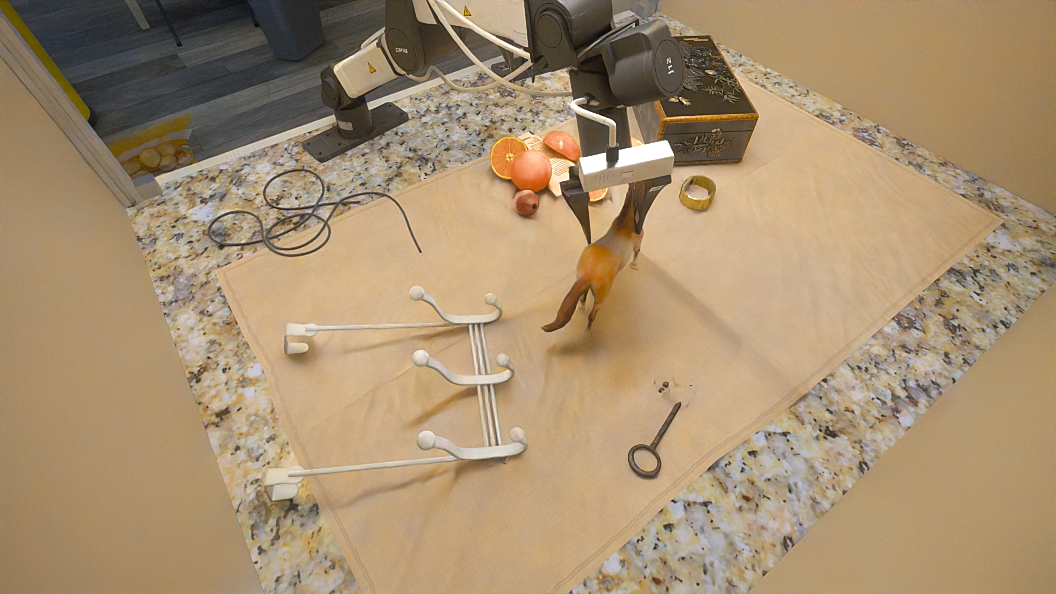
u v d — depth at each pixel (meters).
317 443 0.615
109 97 2.393
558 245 0.813
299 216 0.855
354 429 0.626
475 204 0.870
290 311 0.733
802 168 0.933
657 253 0.804
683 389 0.650
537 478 0.590
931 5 0.864
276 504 0.573
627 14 1.314
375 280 0.770
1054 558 0.145
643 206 0.616
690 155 0.915
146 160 1.691
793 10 1.047
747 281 0.771
